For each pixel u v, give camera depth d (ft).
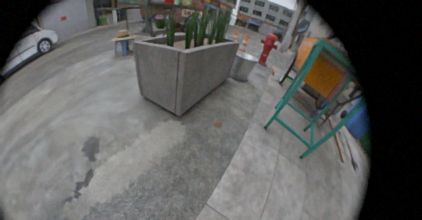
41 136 2.160
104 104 2.849
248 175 2.032
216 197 1.797
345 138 3.252
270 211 1.671
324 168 2.204
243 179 1.986
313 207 1.656
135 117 2.628
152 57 1.911
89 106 2.794
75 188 1.663
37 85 3.764
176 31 6.006
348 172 2.162
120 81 3.533
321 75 2.488
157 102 2.718
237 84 3.947
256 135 2.600
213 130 2.565
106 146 2.163
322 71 2.383
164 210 1.648
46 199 1.455
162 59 1.827
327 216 1.502
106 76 3.757
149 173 1.945
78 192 1.636
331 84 2.361
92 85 3.408
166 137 2.373
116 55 5.172
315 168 2.190
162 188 1.827
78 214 1.451
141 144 2.244
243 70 3.744
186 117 2.726
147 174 1.933
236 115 2.923
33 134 2.171
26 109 2.746
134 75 3.785
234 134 2.551
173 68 1.834
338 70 1.904
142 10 4.389
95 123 2.470
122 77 3.695
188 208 1.686
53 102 2.913
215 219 1.612
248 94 3.627
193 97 2.573
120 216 1.539
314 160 2.329
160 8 4.213
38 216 1.259
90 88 3.302
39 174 1.665
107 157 2.039
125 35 4.499
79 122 2.465
